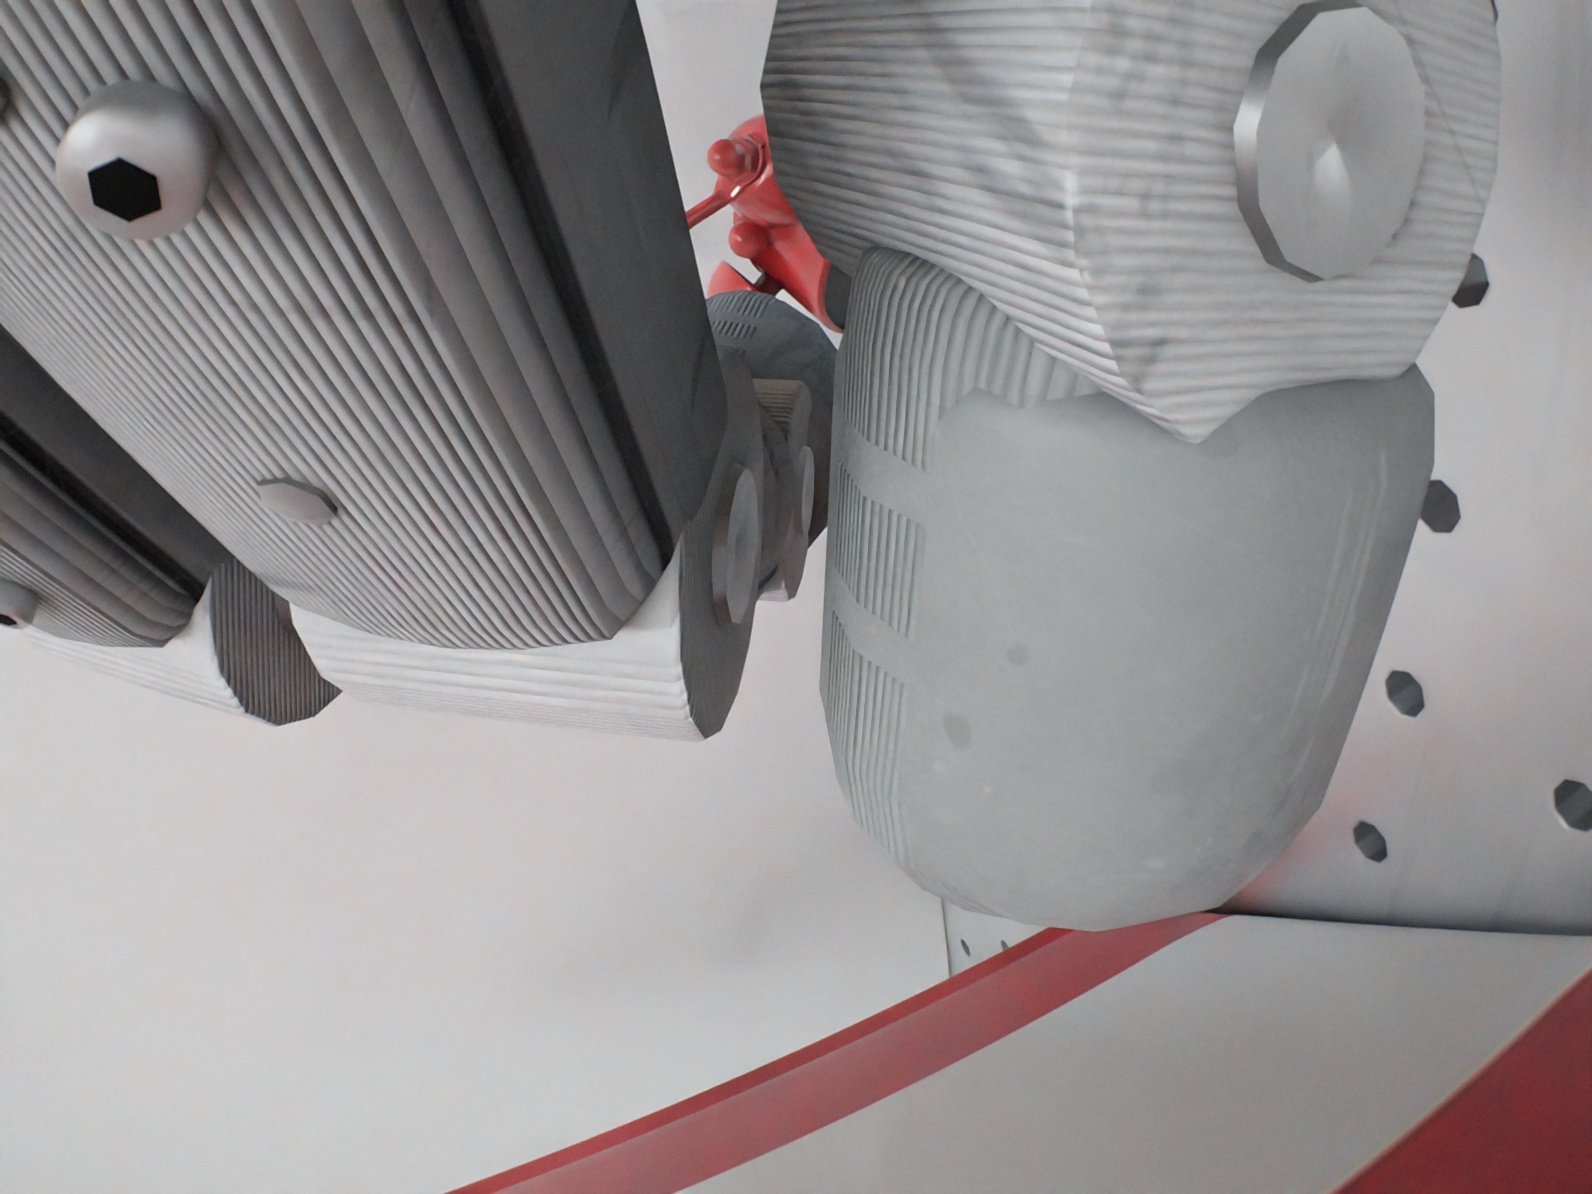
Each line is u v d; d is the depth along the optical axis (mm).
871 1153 118
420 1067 259
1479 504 91
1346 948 116
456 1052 261
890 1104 133
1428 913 114
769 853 272
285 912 222
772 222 133
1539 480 83
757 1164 128
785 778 262
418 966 244
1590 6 60
